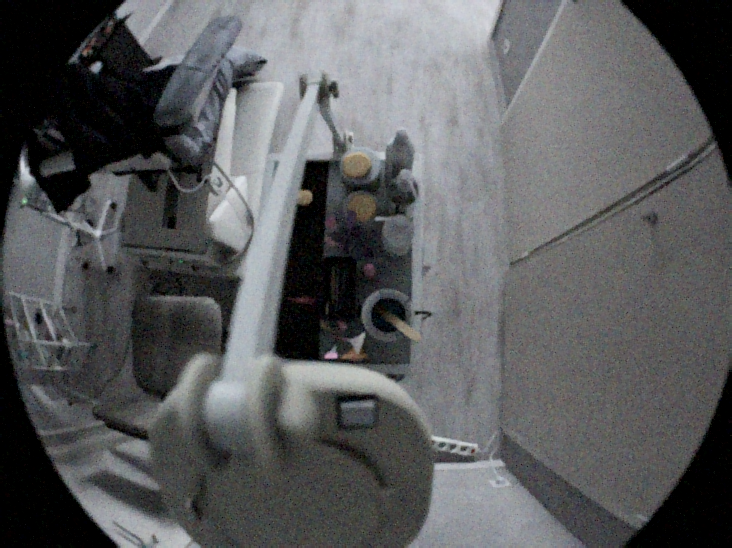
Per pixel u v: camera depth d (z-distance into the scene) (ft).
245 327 0.542
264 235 0.695
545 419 3.623
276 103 5.726
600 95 2.544
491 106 6.071
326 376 0.763
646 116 1.880
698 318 1.385
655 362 1.840
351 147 3.024
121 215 4.755
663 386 1.684
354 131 6.022
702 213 1.318
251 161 5.511
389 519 0.789
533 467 3.830
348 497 0.731
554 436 3.316
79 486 2.211
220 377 0.510
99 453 3.661
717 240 1.163
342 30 6.472
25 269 4.245
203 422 0.427
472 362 5.368
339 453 0.725
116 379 5.413
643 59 1.608
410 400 0.795
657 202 1.853
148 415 2.840
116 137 2.420
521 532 2.698
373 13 6.558
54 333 4.645
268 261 0.642
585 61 2.653
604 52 2.224
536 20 3.731
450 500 3.755
